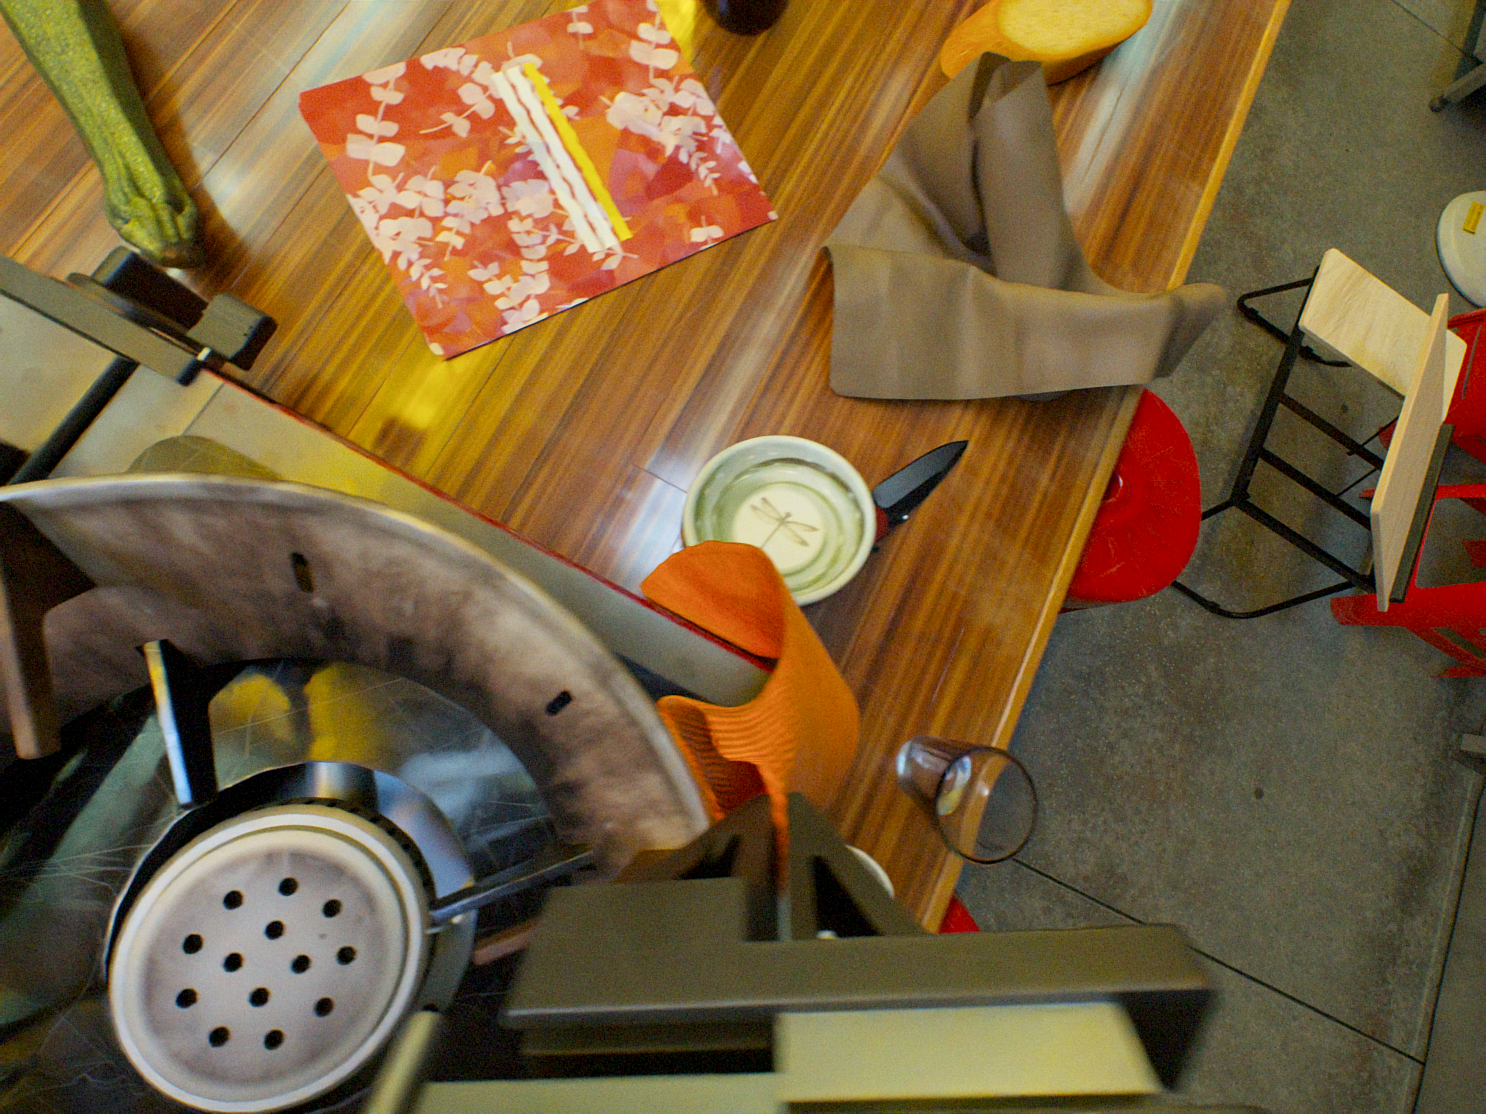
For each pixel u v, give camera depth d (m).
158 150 0.263
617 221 0.314
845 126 0.348
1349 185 1.442
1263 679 1.216
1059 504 0.341
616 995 0.071
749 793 0.181
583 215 0.311
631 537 0.295
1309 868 1.179
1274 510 1.276
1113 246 0.372
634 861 0.153
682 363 0.311
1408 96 1.521
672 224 0.319
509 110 0.311
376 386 0.282
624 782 0.157
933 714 0.311
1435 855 1.237
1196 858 1.137
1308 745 1.215
